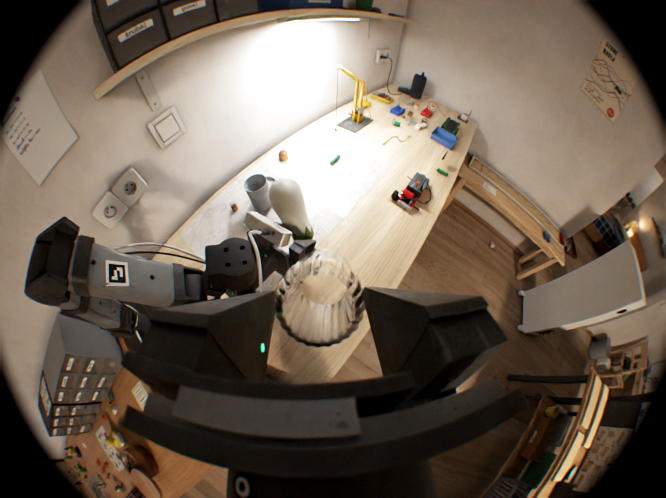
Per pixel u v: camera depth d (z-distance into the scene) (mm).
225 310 61
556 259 843
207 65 312
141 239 443
